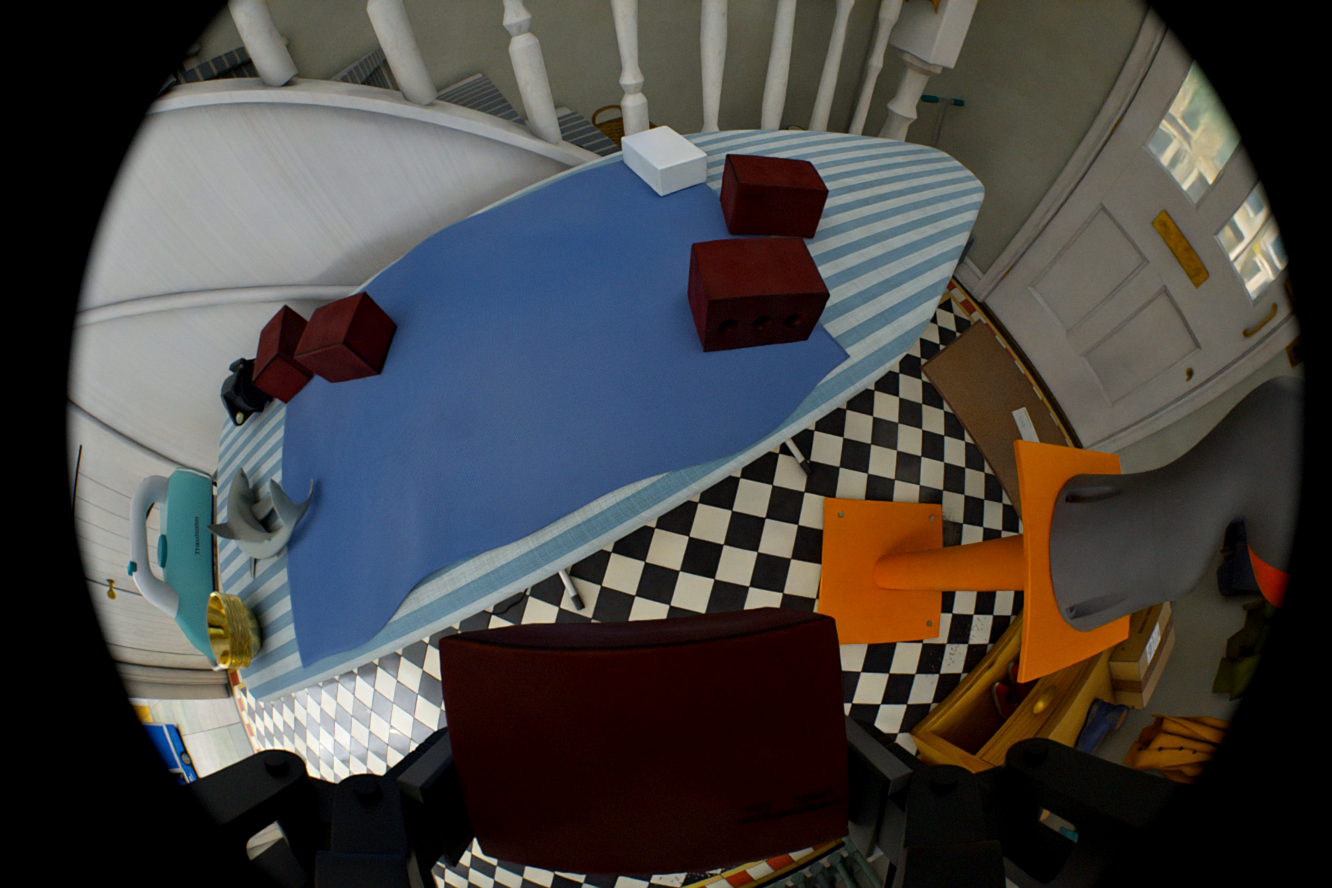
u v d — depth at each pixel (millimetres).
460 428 225
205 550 167
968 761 507
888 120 538
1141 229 500
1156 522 176
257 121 96
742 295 196
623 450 220
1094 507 280
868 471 1108
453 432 224
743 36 885
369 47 384
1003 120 786
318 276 263
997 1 419
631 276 270
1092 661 433
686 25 787
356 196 233
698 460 217
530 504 207
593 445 221
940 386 1209
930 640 895
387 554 192
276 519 194
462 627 923
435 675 854
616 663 54
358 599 178
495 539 198
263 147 119
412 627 177
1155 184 358
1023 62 538
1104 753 273
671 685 53
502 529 201
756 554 1021
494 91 530
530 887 536
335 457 217
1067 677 478
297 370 225
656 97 1012
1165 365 593
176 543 125
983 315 1361
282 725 625
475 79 602
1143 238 508
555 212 305
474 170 300
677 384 236
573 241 288
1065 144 617
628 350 246
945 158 379
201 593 140
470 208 335
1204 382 416
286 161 149
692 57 911
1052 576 310
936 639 894
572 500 208
